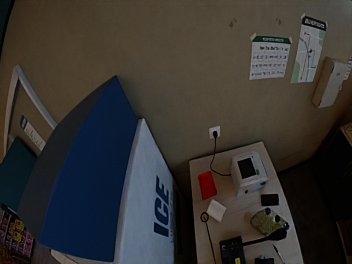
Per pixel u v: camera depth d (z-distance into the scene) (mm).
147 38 432
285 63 499
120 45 426
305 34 355
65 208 177
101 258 241
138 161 541
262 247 544
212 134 849
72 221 187
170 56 501
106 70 486
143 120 660
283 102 688
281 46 439
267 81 591
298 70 511
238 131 864
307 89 593
